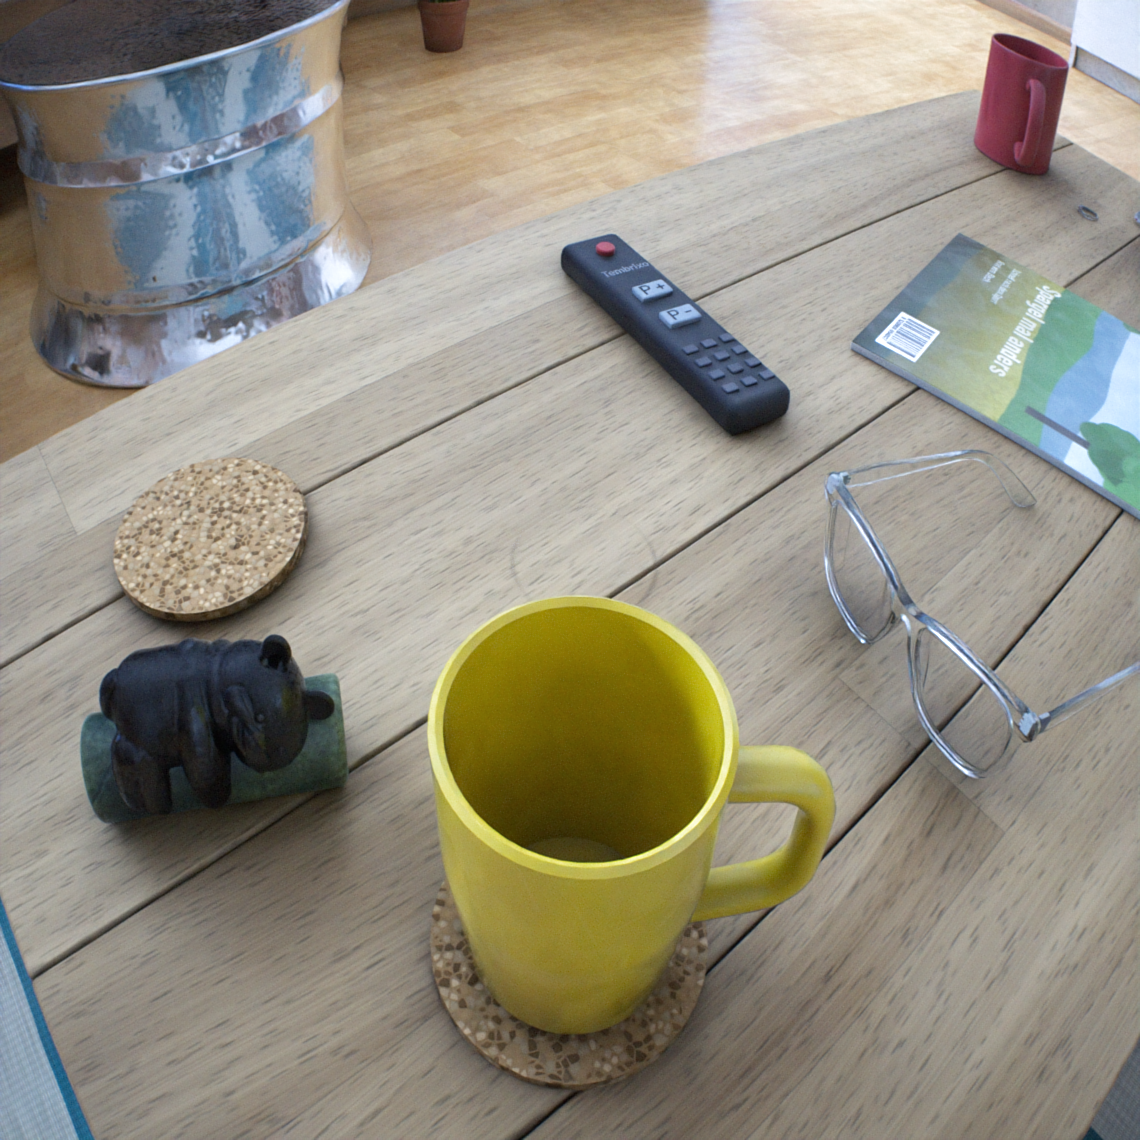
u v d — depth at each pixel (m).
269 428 0.508
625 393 0.541
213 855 0.343
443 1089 0.293
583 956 0.258
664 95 2.201
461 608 0.430
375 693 0.397
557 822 0.342
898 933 0.334
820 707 0.402
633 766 0.323
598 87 2.213
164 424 0.509
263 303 1.387
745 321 0.599
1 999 0.737
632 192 0.714
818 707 0.402
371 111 2.071
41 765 0.361
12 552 0.439
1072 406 0.558
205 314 1.344
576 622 0.297
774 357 0.574
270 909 0.330
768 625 0.431
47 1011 0.293
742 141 2.035
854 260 0.667
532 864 0.236
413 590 0.436
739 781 0.271
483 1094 0.293
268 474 0.471
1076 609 0.447
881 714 0.401
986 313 0.624
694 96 2.211
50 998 0.297
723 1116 0.290
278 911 0.330
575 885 0.237
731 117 2.132
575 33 2.514
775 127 2.113
